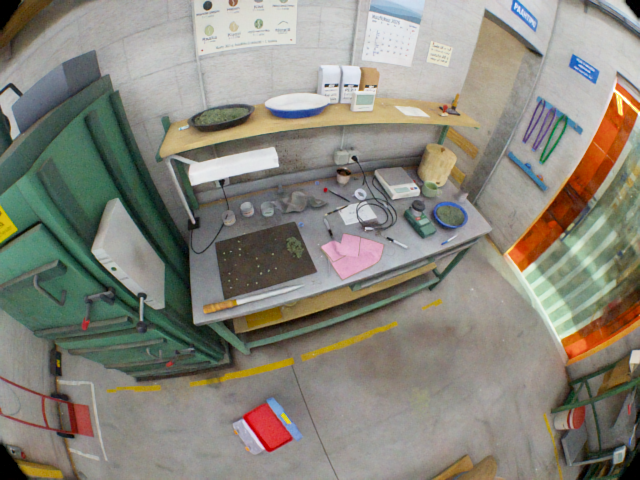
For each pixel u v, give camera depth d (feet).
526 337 5.168
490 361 4.819
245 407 4.056
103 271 1.452
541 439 2.859
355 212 3.962
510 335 5.264
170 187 3.425
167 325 2.512
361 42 2.665
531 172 5.198
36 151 0.632
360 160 4.569
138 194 2.447
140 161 2.430
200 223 3.587
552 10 1.772
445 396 4.334
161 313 2.425
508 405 3.908
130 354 2.699
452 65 3.275
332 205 4.033
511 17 2.296
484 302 5.999
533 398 3.856
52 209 0.861
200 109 2.703
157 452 2.830
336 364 4.881
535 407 3.648
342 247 3.395
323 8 2.116
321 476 3.152
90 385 3.291
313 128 3.658
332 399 4.354
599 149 5.437
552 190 4.723
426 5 2.233
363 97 2.746
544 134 4.365
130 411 3.298
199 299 2.778
